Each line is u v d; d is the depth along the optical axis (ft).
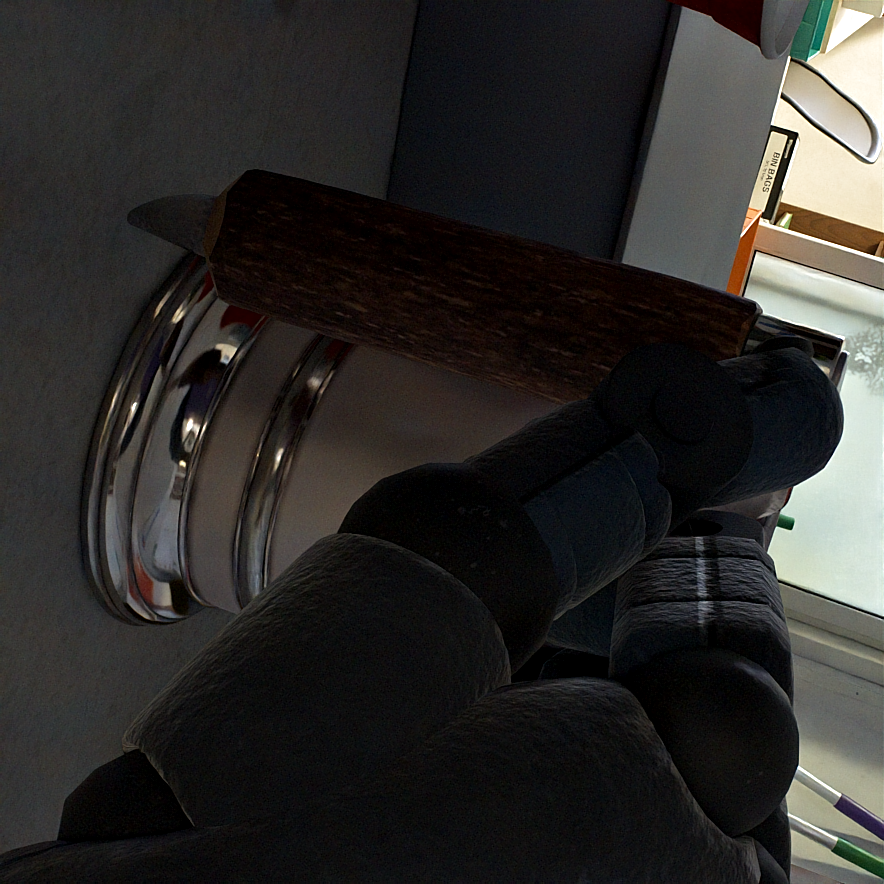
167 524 1.021
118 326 0.975
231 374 1.010
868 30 17.841
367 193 1.328
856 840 7.523
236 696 0.383
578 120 1.268
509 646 0.436
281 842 0.356
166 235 0.903
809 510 8.356
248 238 0.847
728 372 0.506
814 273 7.851
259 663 0.390
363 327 0.839
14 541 0.935
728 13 0.931
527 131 1.291
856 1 8.451
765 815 0.419
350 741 0.377
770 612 0.459
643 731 0.403
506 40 1.264
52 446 0.943
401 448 0.976
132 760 0.389
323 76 1.151
